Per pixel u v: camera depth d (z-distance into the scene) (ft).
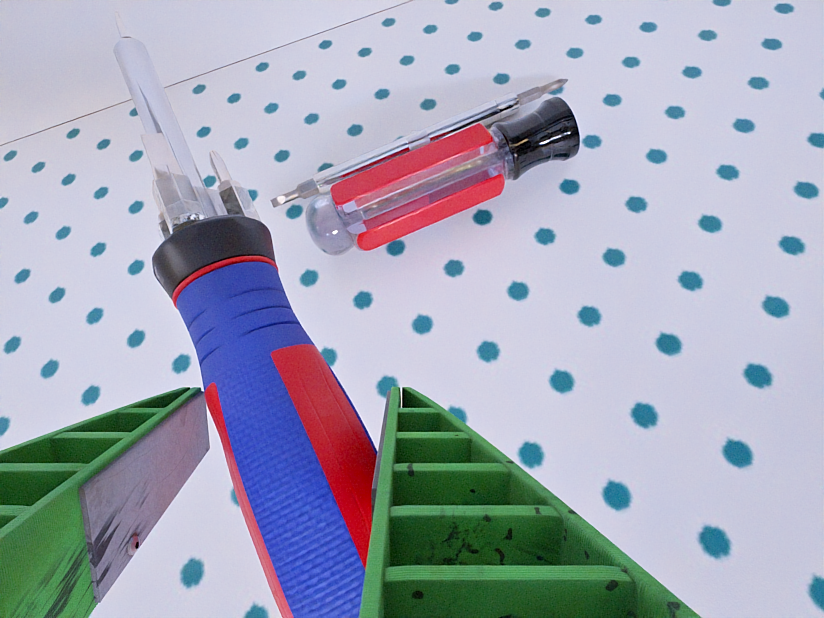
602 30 1.031
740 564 0.561
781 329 0.678
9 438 0.805
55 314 0.915
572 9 1.080
